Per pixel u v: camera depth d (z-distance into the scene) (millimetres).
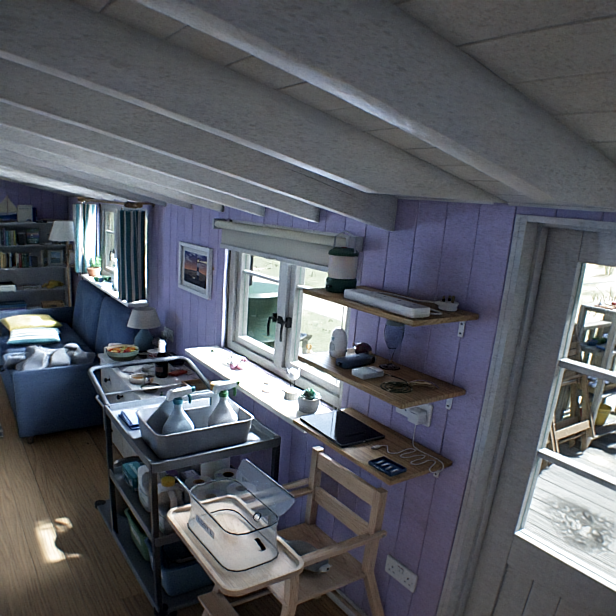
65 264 5447
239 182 1797
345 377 1565
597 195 836
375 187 1097
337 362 1651
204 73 848
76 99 1107
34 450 3290
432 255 1569
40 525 2536
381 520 1607
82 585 2148
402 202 1647
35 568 2222
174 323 3357
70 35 727
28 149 2113
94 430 3639
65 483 2941
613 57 523
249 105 905
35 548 2358
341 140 1023
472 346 1479
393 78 565
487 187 1237
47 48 717
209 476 2213
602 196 845
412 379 1577
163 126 1224
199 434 1833
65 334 4559
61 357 3623
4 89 1028
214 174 1742
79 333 4714
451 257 1511
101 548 2405
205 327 2966
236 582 1357
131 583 2189
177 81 829
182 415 1830
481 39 566
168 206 3269
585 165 797
